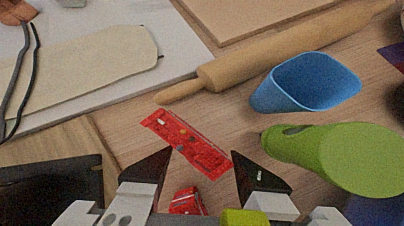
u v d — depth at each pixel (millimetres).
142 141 206
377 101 210
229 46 244
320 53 124
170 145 148
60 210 169
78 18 247
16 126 194
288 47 180
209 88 196
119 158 201
